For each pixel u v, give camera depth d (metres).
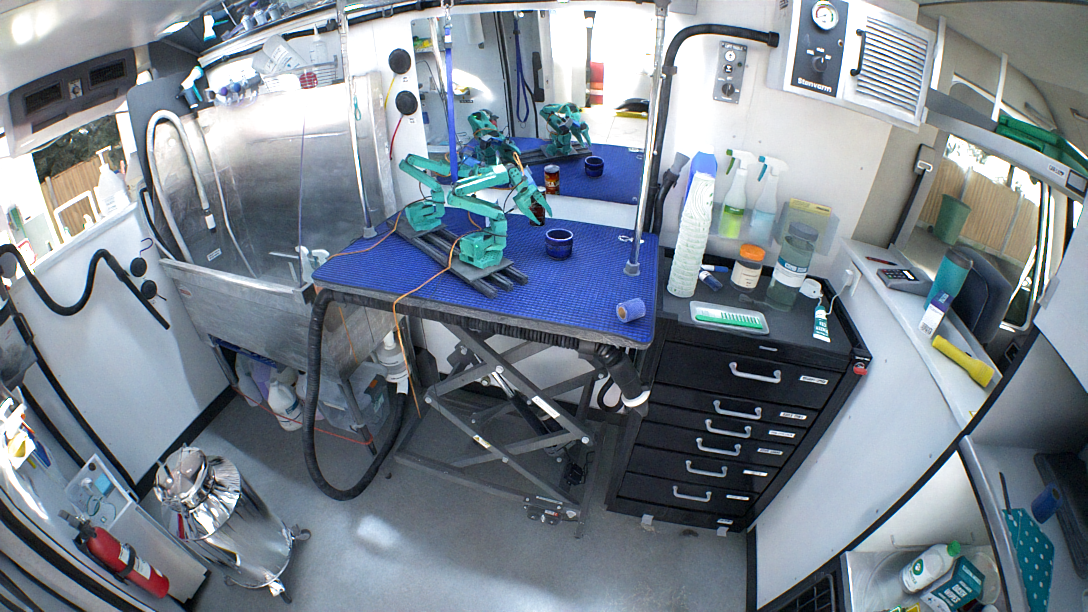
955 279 0.620
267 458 1.603
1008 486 0.311
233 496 0.914
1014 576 0.191
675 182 1.120
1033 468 0.314
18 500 0.320
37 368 0.760
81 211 5.819
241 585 0.996
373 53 1.127
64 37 0.422
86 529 0.510
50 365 0.824
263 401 1.895
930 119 0.631
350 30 1.081
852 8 0.551
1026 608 0.144
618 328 0.836
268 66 1.095
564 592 1.222
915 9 0.552
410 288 0.957
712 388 1.014
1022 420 0.336
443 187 1.424
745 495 1.230
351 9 0.806
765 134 0.973
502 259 1.024
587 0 0.869
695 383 1.021
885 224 1.026
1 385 0.454
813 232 0.891
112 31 0.615
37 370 0.760
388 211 1.421
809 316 1.005
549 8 0.922
